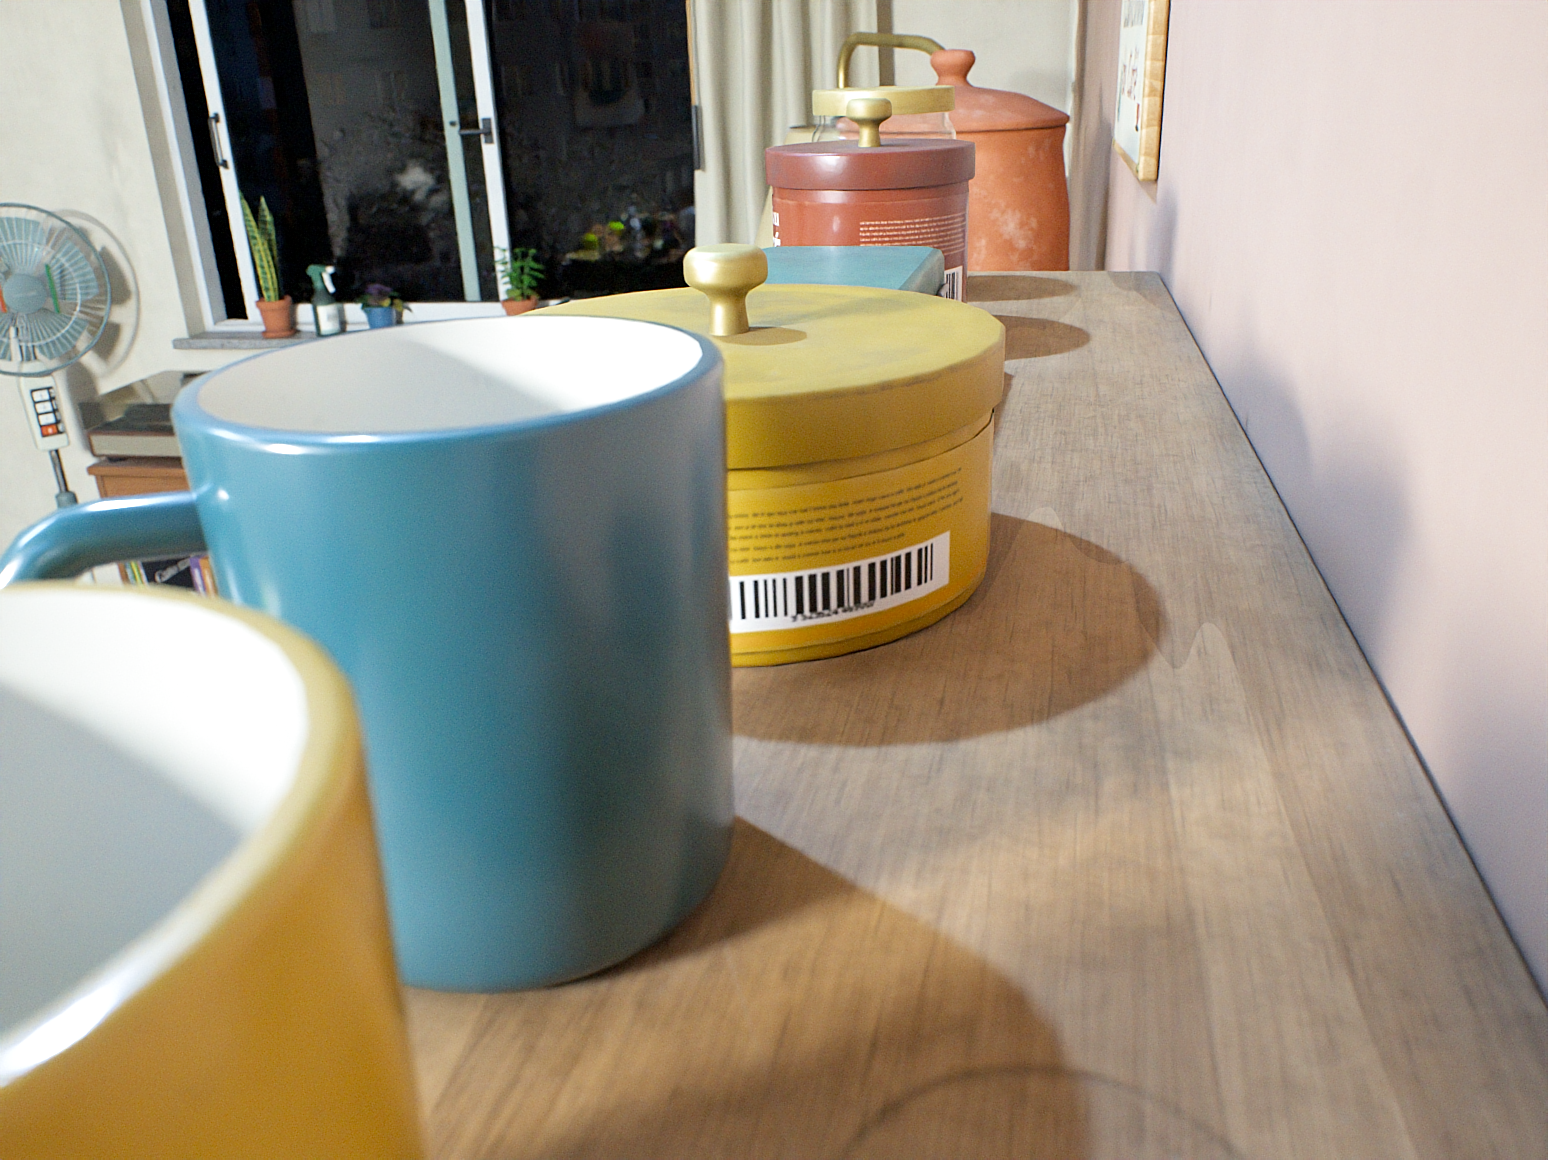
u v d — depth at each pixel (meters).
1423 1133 0.163
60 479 3.098
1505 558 0.213
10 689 0.114
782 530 0.283
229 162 3.071
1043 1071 0.176
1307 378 0.369
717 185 2.661
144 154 3.018
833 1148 0.165
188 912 0.067
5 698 0.115
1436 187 0.257
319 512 0.158
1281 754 0.252
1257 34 0.471
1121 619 0.314
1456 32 0.246
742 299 0.328
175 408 0.174
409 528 0.158
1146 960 0.197
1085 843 0.227
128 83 2.955
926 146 0.591
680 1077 0.178
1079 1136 0.165
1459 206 0.242
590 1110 0.173
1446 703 0.239
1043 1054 0.179
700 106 2.607
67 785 0.118
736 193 2.731
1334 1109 0.168
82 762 0.117
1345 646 0.296
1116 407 0.498
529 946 0.187
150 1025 0.061
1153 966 0.196
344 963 0.079
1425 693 0.252
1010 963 0.198
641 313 0.362
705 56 2.553
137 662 0.112
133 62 2.939
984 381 0.302
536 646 0.168
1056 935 0.203
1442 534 0.246
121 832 0.120
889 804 0.241
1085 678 0.286
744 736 0.267
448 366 0.226
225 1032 0.066
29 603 0.111
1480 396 0.228
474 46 2.852
